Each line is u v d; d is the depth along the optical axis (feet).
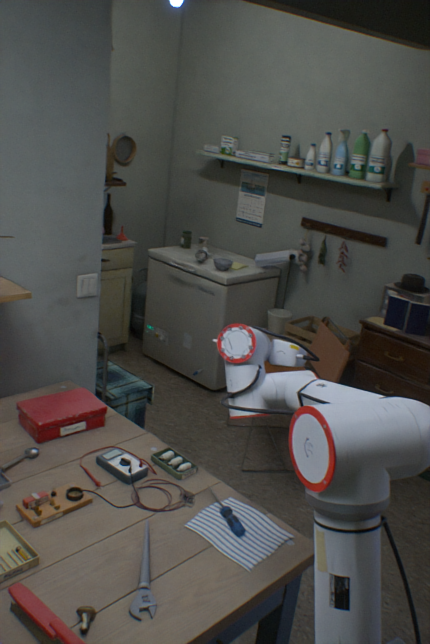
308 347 12.915
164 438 12.001
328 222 13.390
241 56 14.302
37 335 7.020
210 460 11.429
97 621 4.155
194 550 4.904
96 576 4.537
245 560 4.847
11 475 5.592
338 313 13.608
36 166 6.358
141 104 15.384
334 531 2.732
